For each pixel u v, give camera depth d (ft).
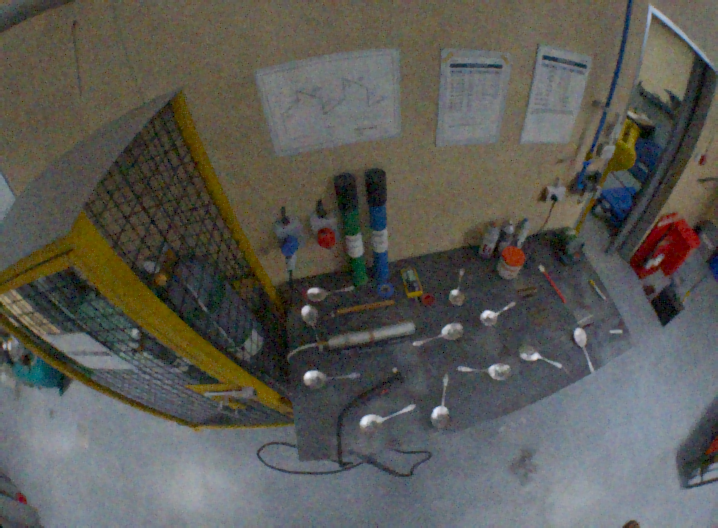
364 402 3.107
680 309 4.950
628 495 2.977
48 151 1.689
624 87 2.547
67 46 1.041
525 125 2.997
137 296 1.292
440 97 2.628
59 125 1.581
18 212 1.167
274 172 2.972
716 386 3.510
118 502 3.268
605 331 3.341
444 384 3.231
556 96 2.693
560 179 3.824
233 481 4.413
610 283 6.861
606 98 2.712
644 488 2.878
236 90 2.187
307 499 4.276
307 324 3.881
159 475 4.178
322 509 4.139
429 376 3.320
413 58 2.286
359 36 2.055
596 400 4.874
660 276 6.697
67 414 4.525
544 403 5.141
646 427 3.959
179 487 4.089
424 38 2.138
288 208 3.391
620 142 4.219
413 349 3.567
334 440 2.877
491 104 2.742
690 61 4.800
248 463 4.726
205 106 2.207
